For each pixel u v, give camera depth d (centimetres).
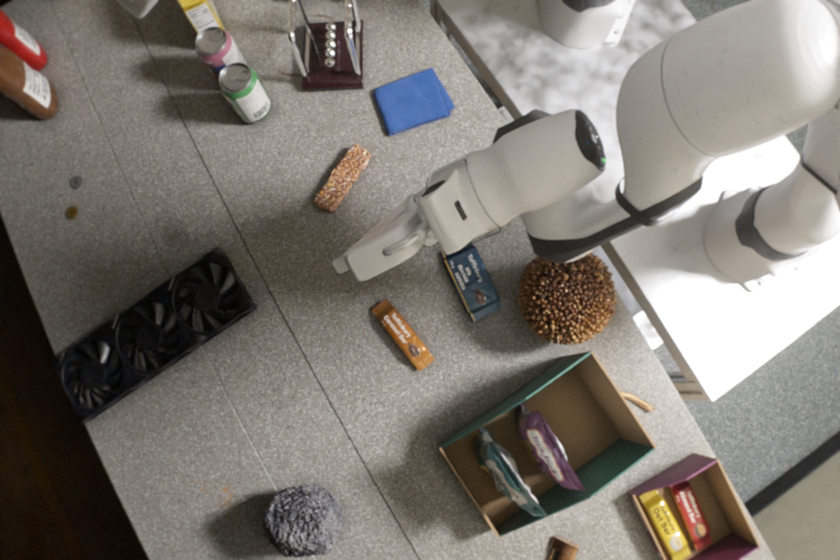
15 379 183.4
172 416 89.7
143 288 93.7
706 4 199.6
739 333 90.1
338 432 88.5
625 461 74.7
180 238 95.0
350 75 97.1
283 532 75.8
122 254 94.9
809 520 138.8
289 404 89.5
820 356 175.4
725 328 90.3
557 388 88.2
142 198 96.5
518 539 84.7
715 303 91.1
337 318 91.7
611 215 56.4
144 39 102.4
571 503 73.2
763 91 34.7
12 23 92.8
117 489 87.9
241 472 87.8
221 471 88.0
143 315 90.5
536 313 80.1
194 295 90.7
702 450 85.9
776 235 75.5
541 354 89.5
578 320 78.6
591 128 56.4
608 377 73.9
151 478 88.0
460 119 96.9
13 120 100.5
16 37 93.2
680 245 93.0
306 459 87.9
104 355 89.9
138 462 88.6
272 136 97.6
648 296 91.7
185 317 92.5
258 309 92.3
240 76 87.6
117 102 100.1
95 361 89.4
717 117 38.3
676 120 41.2
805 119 35.5
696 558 81.5
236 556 85.5
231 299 90.7
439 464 87.1
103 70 101.5
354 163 94.1
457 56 99.1
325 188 93.5
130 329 92.5
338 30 98.8
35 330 186.2
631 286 95.6
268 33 101.4
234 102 89.3
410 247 57.8
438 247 93.1
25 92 91.4
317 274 93.0
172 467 88.3
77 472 177.2
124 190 96.9
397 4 101.5
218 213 95.5
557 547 82.8
